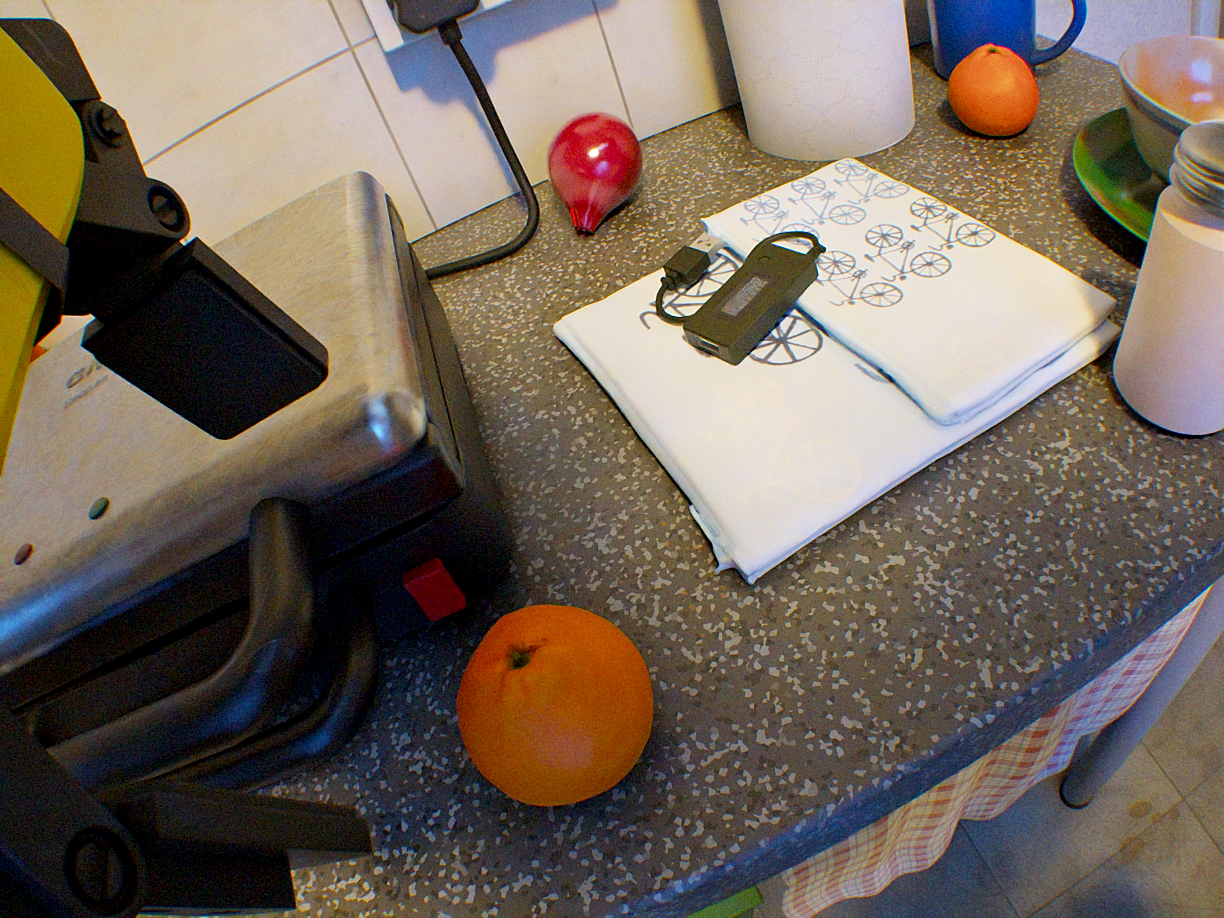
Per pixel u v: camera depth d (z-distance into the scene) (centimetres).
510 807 22.4
